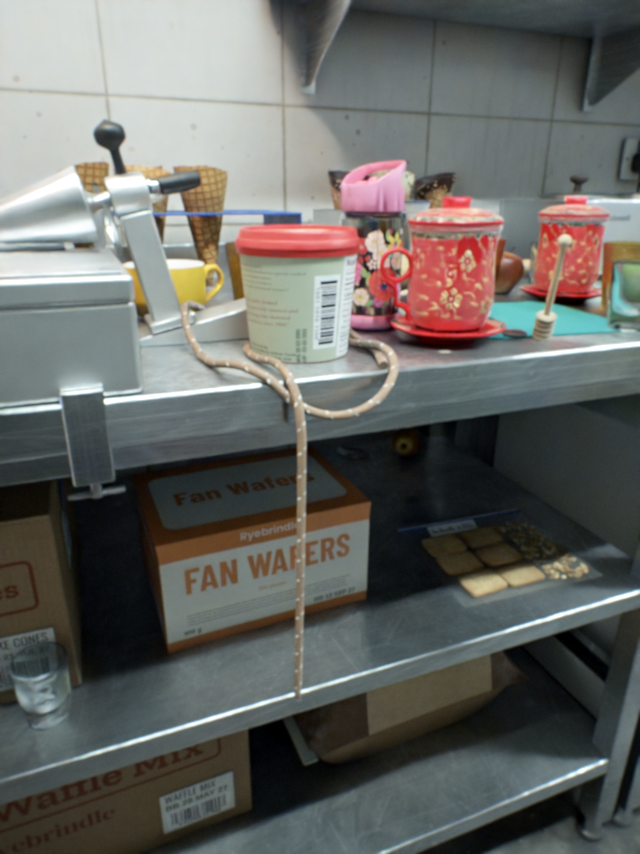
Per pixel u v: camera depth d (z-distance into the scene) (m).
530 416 1.226
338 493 0.784
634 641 0.885
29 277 0.408
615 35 1.199
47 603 0.624
